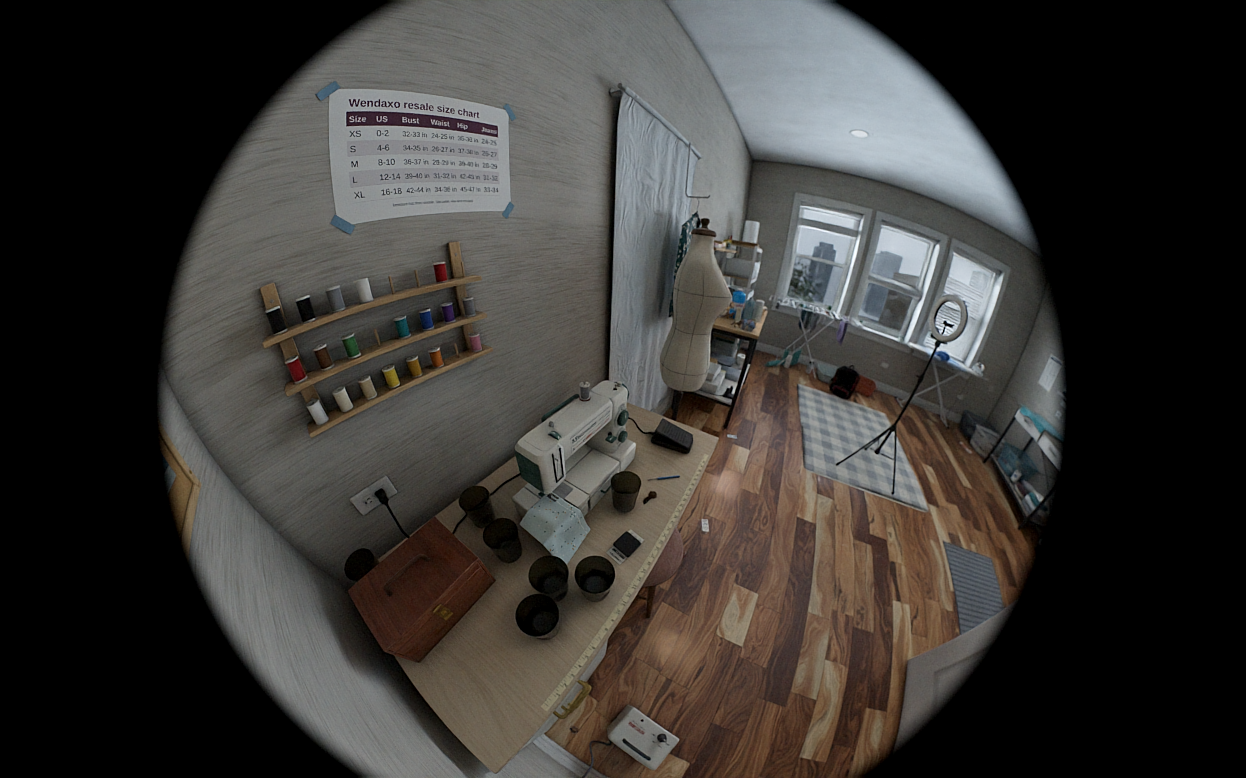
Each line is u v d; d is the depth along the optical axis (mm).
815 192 2570
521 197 628
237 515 211
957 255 1808
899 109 724
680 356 1179
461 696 327
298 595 263
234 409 236
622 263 1122
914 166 1281
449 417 691
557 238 796
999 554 787
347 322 400
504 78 408
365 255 385
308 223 269
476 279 567
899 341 2680
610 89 662
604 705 727
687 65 925
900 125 875
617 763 523
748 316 2100
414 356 520
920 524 1275
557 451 583
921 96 485
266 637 124
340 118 216
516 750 258
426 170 405
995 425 1840
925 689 374
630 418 1146
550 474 587
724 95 1423
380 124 281
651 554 647
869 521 1393
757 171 2846
